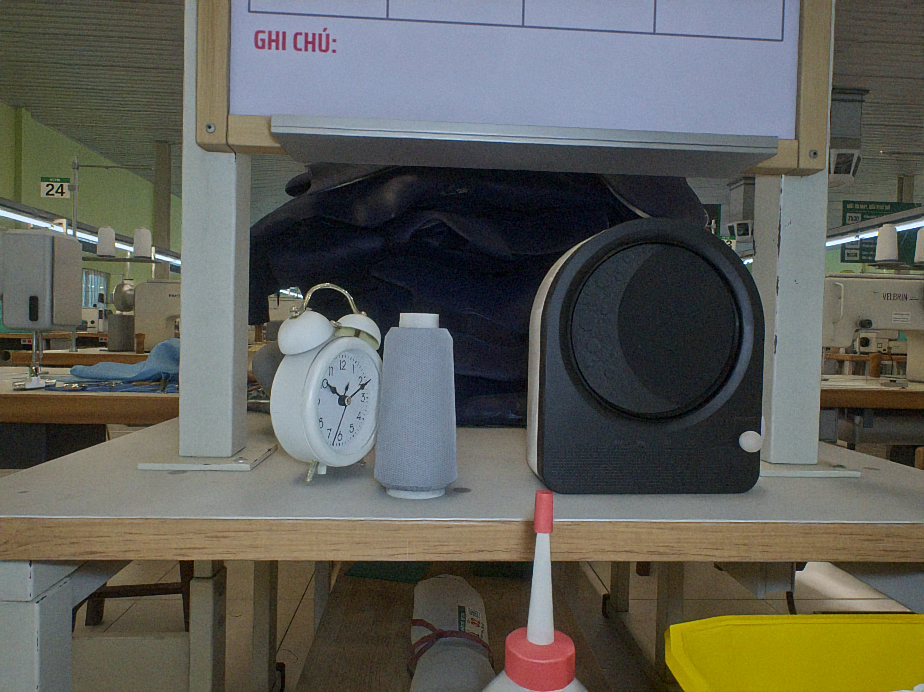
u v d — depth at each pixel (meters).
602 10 0.443
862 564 0.522
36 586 0.344
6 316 1.061
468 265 0.846
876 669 0.288
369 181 0.735
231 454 0.453
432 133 0.389
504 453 0.519
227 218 0.447
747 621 0.287
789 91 0.453
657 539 0.340
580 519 0.339
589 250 0.387
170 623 1.716
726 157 0.413
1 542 0.319
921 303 1.542
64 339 5.463
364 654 1.171
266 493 0.376
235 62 0.429
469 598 1.235
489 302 0.753
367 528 0.330
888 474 0.474
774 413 0.475
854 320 1.533
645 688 1.456
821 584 2.104
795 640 0.287
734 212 15.049
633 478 0.394
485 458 0.497
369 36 0.434
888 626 0.290
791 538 0.344
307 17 0.431
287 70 0.432
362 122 0.386
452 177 0.737
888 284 1.535
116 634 0.953
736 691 0.282
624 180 0.804
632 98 0.446
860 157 9.509
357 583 1.498
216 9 0.422
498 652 1.190
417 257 0.802
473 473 0.443
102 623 1.708
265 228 0.756
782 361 0.474
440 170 0.735
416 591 1.318
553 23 0.442
